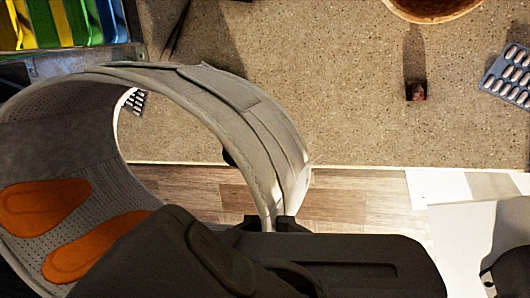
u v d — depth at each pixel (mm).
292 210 336
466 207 684
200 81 311
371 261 205
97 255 372
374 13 573
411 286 181
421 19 450
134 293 113
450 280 744
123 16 723
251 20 654
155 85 268
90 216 416
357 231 1722
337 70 625
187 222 124
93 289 117
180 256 110
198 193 2029
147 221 117
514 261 654
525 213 647
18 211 353
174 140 816
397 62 583
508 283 637
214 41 696
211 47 703
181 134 802
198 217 2090
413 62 574
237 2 653
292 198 330
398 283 184
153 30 741
